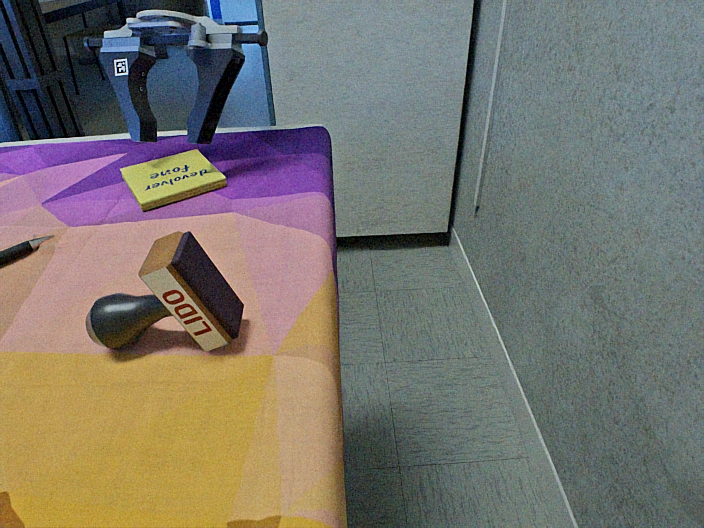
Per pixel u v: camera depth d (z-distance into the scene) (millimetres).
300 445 193
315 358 234
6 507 172
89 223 353
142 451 194
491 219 1178
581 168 722
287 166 430
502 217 1096
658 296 551
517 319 1029
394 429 1039
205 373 229
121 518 170
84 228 346
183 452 193
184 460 190
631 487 612
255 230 340
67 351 243
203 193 390
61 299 279
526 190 946
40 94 662
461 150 1428
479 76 1208
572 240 764
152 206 368
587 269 720
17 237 340
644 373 583
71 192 400
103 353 241
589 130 691
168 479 183
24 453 192
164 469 187
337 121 1299
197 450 194
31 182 422
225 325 228
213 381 225
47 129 698
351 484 935
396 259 1580
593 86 670
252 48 4727
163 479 183
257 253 315
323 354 239
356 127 1312
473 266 1360
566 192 776
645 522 580
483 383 1139
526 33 894
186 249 212
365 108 1279
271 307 268
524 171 951
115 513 171
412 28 1155
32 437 199
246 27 5952
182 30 376
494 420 1050
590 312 715
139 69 389
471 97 1291
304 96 1251
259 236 332
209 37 360
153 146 484
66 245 325
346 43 1171
